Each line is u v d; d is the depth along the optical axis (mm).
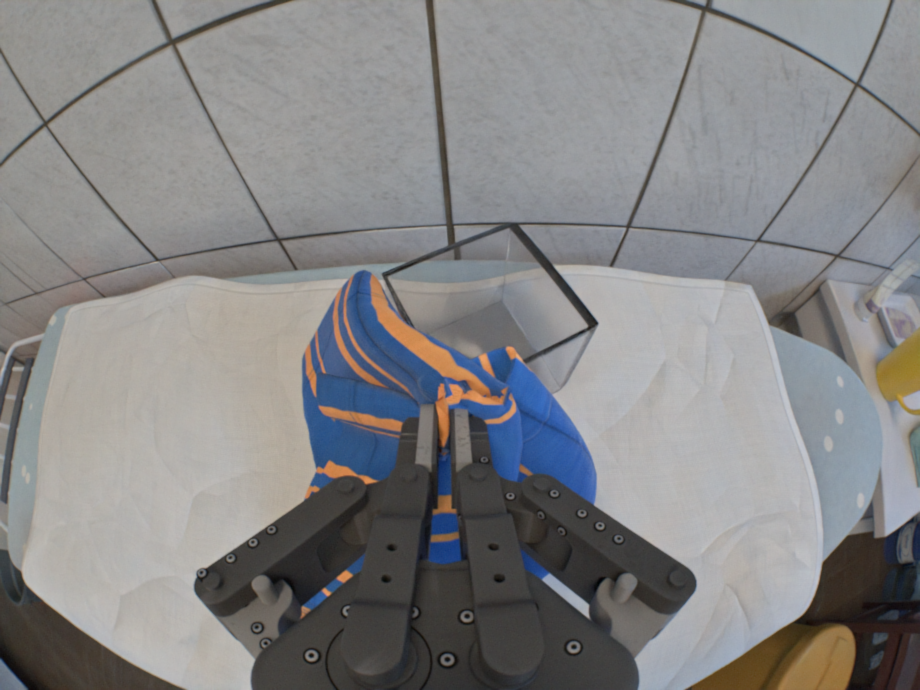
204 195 264
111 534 211
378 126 226
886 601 533
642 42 156
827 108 147
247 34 150
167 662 164
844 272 316
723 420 227
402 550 83
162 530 215
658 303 266
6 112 114
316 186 271
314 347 237
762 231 286
